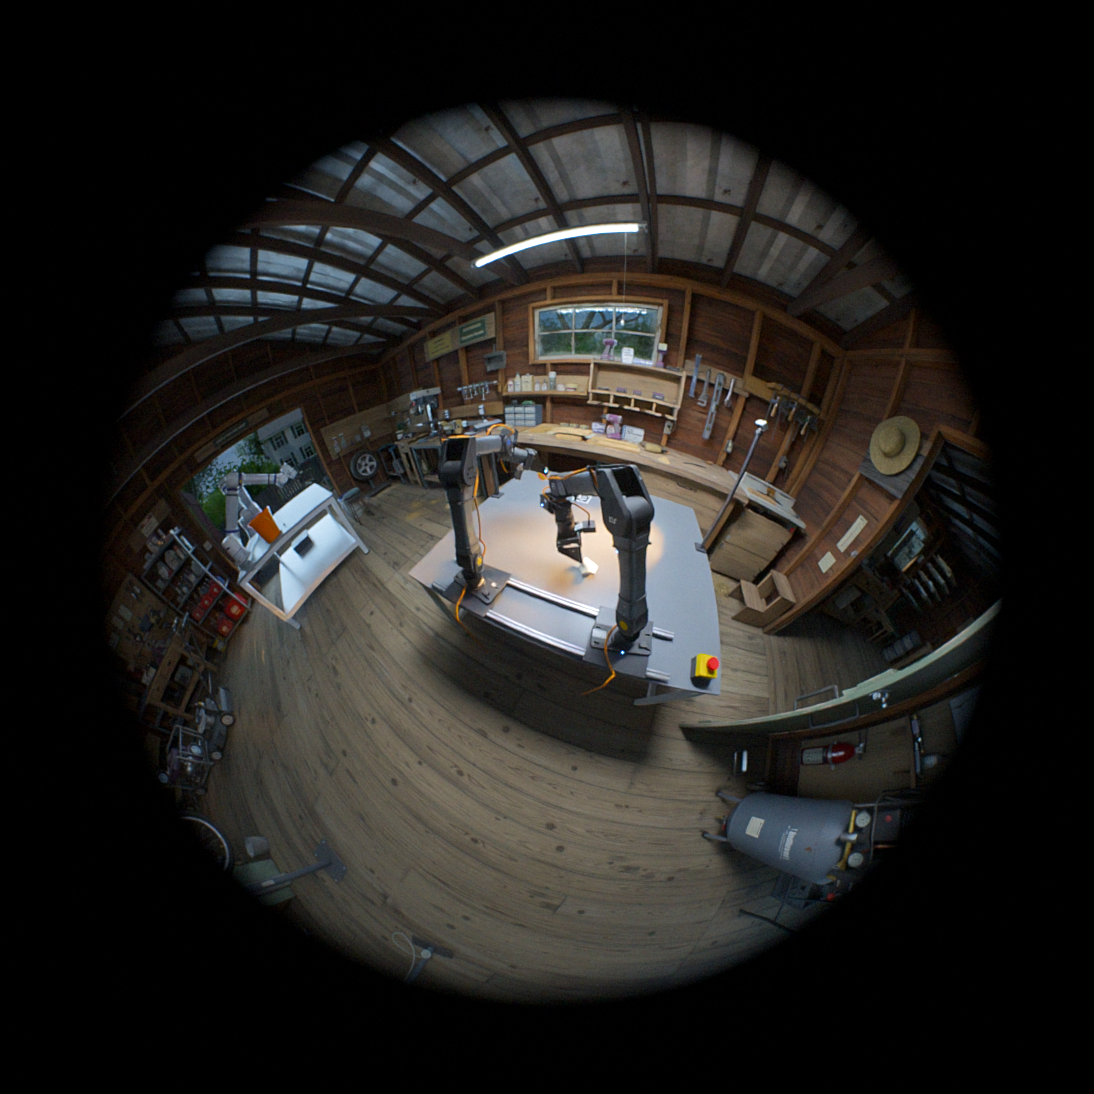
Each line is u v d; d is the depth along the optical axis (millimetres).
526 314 1079
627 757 665
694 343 785
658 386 1149
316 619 1071
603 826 374
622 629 441
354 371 1520
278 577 1319
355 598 1312
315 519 2458
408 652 1065
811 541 714
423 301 824
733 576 1442
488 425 805
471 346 1467
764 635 1033
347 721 602
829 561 542
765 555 1131
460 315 1129
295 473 939
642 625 417
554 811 462
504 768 638
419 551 1766
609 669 476
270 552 647
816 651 729
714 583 1482
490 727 804
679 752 624
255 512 653
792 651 842
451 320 1195
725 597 1360
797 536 926
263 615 853
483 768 625
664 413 1286
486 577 670
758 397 777
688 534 893
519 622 582
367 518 2267
